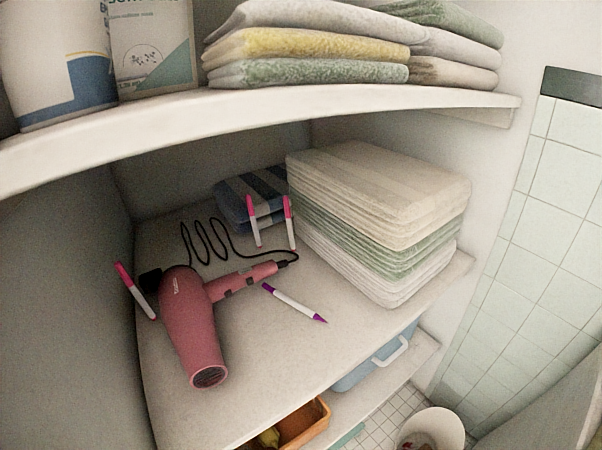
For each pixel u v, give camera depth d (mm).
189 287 345
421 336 784
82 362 168
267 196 635
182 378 287
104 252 346
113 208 471
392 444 780
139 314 367
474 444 760
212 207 718
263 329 381
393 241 349
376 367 662
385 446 773
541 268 442
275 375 316
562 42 292
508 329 543
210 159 728
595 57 266
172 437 216
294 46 138
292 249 555
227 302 421
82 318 205
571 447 199
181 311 305
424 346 751
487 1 346
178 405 253
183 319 296
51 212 205
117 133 80
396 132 624
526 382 537
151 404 244
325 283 482
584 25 257
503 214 481
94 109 135
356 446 771
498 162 453
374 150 549
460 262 546
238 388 291
